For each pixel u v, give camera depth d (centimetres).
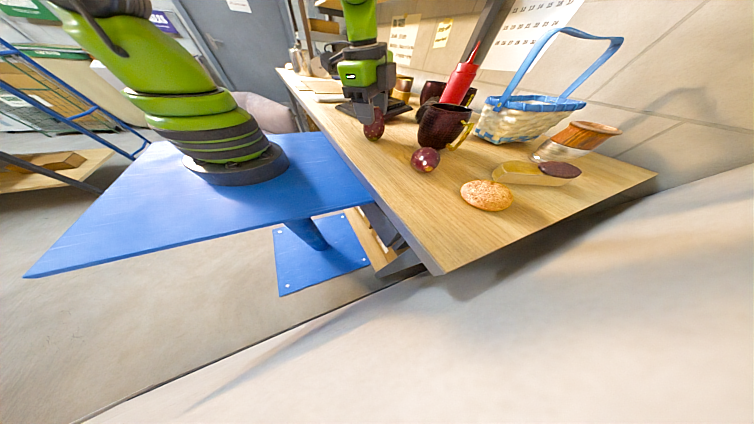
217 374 34.3
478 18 55.5
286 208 27.2
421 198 23.6
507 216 22.3
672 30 30.9
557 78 45.4
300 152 41.7
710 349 5.3
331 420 8.8
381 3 89.8
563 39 42.1
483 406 6.4
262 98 114.5
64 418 51.5
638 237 16.7
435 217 21.0
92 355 61.7
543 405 5.6
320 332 34.7
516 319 11.1
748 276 7.3
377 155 32.4
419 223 20.0
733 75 28.2
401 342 14.7
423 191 24.9
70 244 20.1
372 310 35.8
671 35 31.1
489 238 19.2
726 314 6.1
